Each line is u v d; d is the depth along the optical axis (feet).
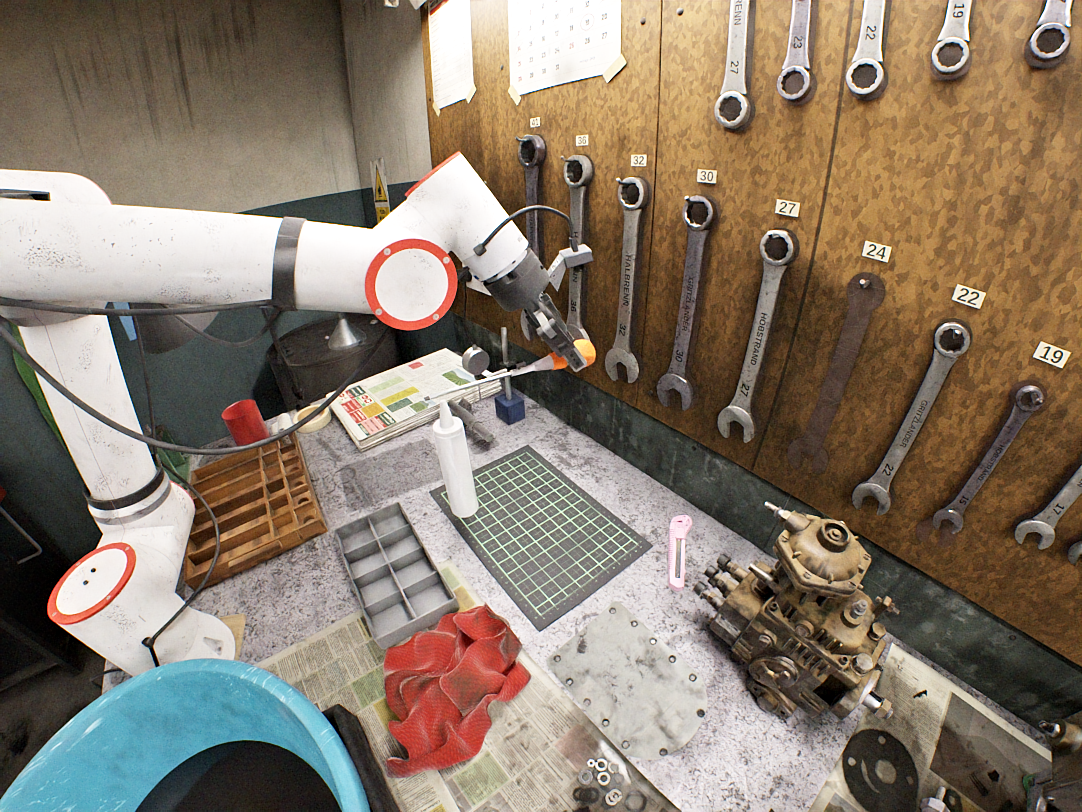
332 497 2.391
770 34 1.004
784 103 1.095
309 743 0.864
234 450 0.856
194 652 1.212
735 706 1.332
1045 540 0.824
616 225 1.939
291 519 2.145
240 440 2.711
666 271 1.823
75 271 0.575
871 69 0.838
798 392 1.515
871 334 1.195
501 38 1.940
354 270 0.943
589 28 1.503
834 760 1.081
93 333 0.949
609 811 1.042
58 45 2.119
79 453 1.007
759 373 1.631
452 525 2.230
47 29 1.981
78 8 2.074
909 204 0.938
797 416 1.554
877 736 1.113
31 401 3.238
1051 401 0.773
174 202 3.717
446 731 1.236
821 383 1.419
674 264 1.771
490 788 1.112
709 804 1.033
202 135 3.587
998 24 0.547
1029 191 0.664
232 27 3.173
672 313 1.893
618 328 2.140
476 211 1.317
